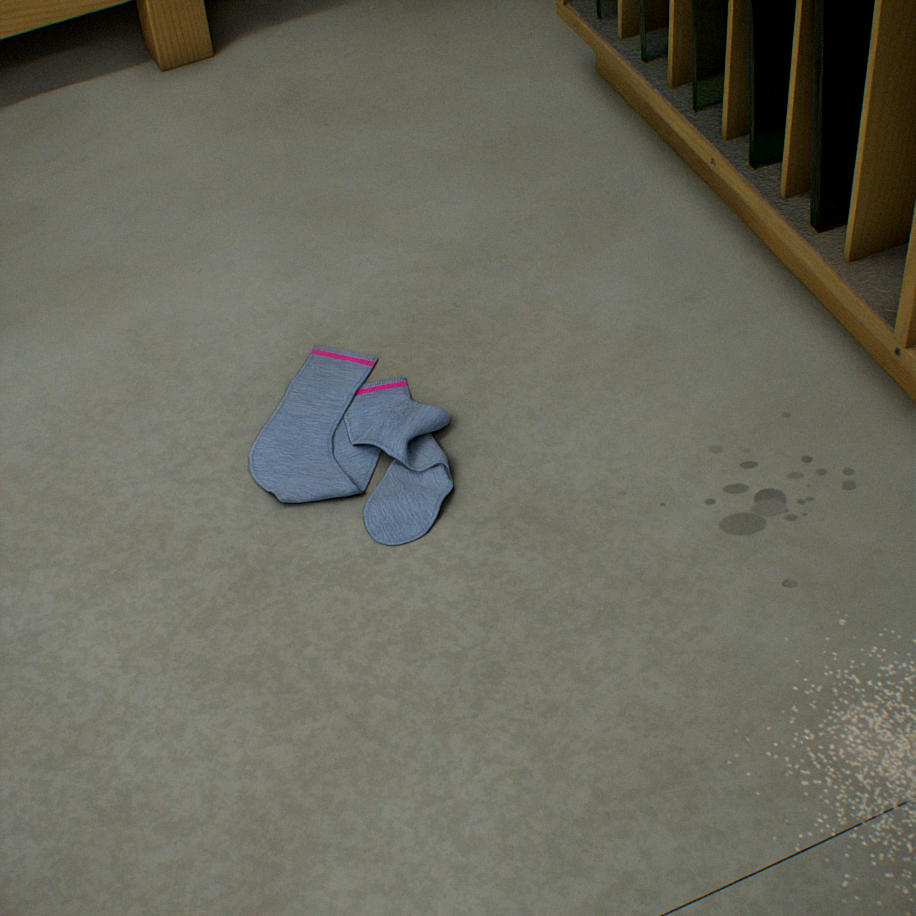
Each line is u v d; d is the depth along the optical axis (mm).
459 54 1963
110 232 1762
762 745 1266
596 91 1892
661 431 1506
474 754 1277
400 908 1188
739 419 1511
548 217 1733
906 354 1420
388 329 1625
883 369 1546
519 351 1592
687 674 1317
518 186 1773
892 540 1400
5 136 1907
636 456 1486
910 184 1461
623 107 1867
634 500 1450
